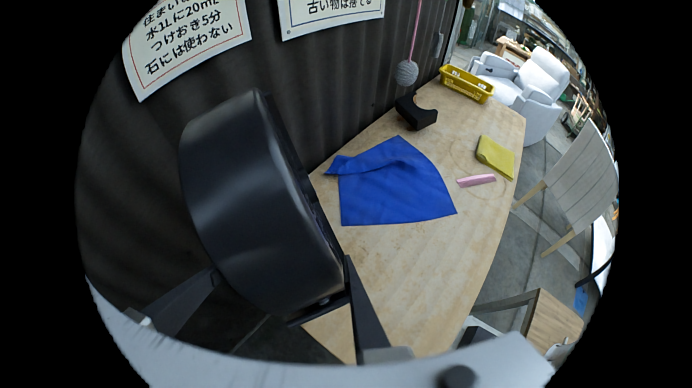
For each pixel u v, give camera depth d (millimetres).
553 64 1107
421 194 506
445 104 747
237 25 189
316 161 549
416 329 346
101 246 165
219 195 88
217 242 88
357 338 56
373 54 457
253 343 896
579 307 848
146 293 281
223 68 221
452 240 445
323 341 335
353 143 602
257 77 283
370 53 452
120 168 175
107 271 184
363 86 530
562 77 1081
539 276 1065
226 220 88
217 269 91
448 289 387
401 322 355
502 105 802
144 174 211
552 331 349
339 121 518
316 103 415
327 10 269
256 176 90
